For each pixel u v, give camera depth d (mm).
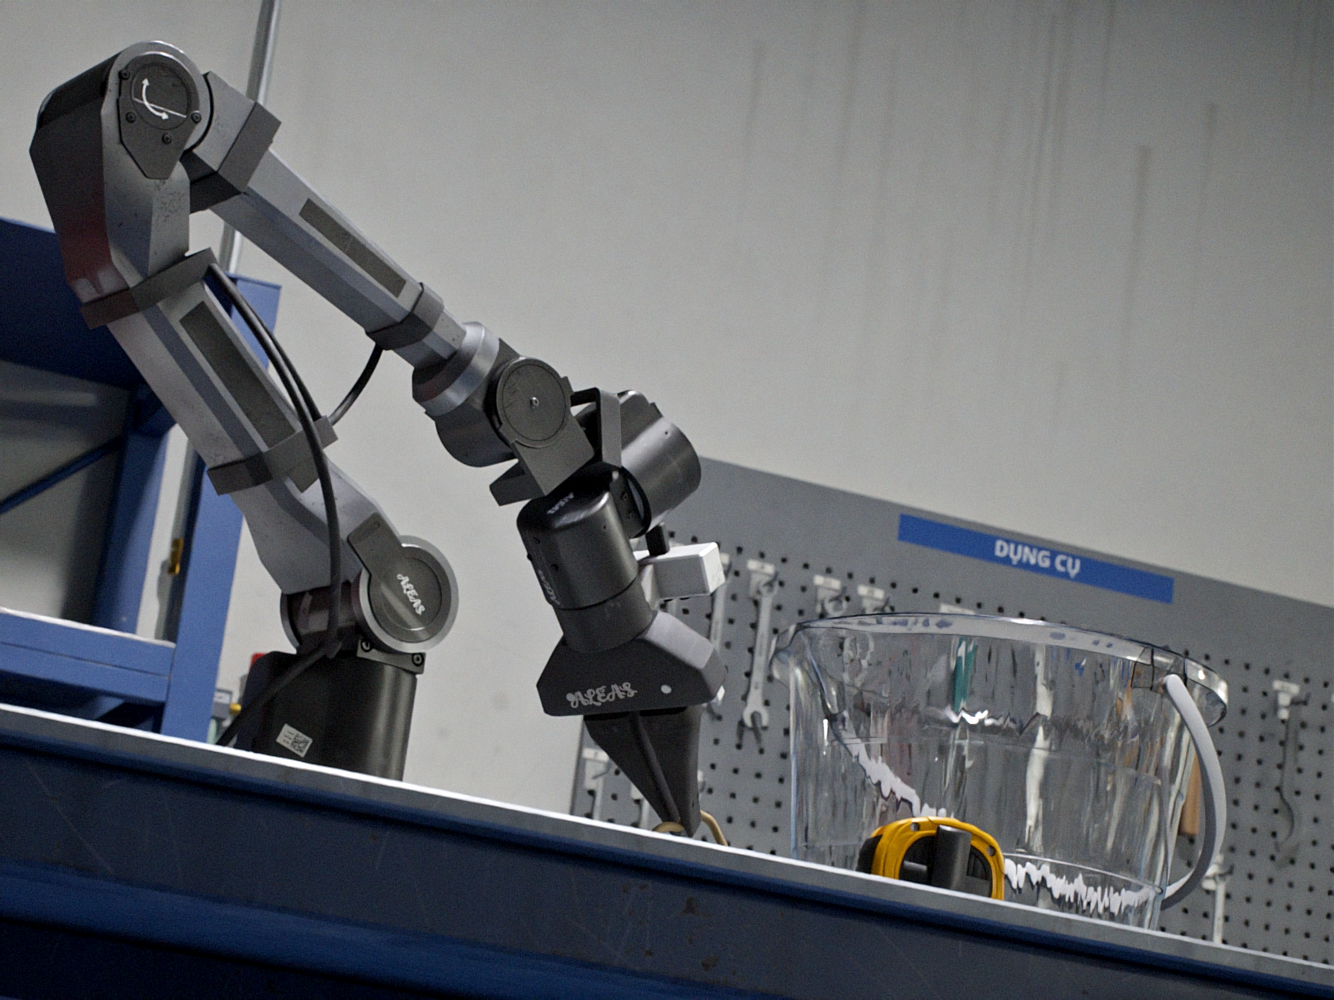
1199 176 5018
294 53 4499
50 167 1526
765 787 4526
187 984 1978
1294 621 4901
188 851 1275
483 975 1881
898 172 4820
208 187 1527
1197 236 4995
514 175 4587
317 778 1274
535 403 1627
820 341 4718
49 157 1526
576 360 4568
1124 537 4844
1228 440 4945
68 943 1957
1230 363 4973
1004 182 4885
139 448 4244
